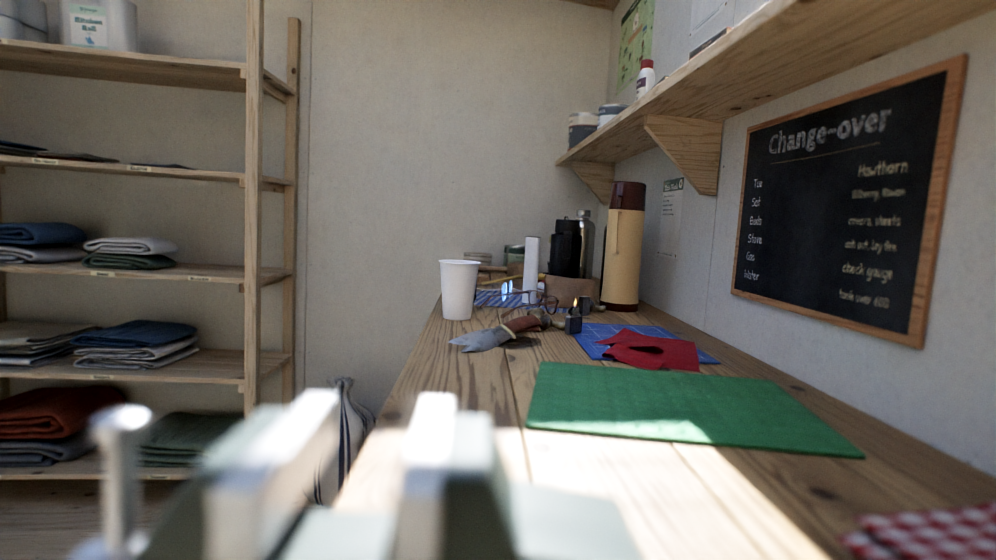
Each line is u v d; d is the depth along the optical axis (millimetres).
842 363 715
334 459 1889
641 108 1054
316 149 2137
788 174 852
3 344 1762
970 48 553
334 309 2217
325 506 1927
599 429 545
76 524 1753
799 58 697
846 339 710
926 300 580
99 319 2136
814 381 772
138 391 2182
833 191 740
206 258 2146
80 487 1972
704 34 1235
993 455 506
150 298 2144
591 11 2172
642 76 1265
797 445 532
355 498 390
